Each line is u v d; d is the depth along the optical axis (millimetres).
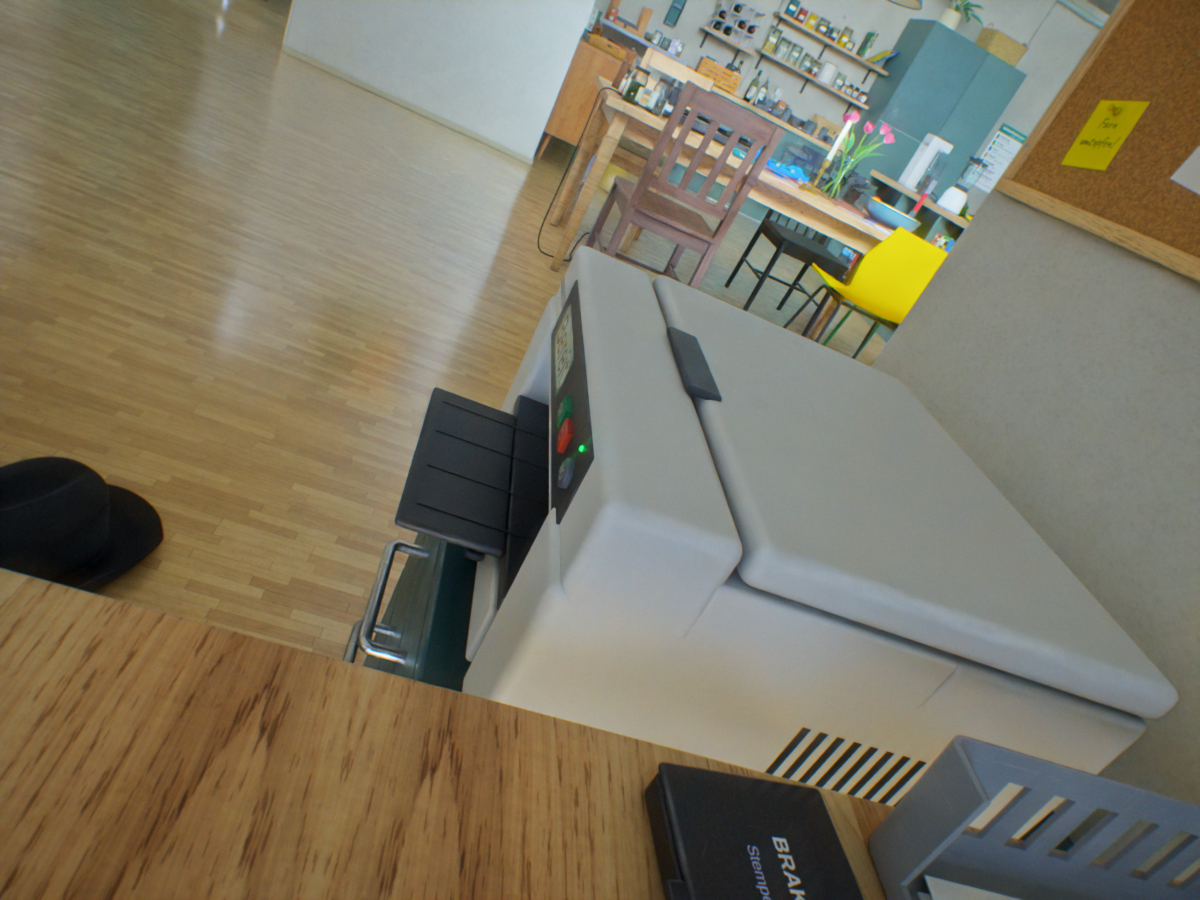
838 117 7695
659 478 363
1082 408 769
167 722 230
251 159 2868
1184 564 623
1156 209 753
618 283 609
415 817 239
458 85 4804
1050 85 7637
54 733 214
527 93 4848
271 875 208
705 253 3062
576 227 3259
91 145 2358
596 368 447
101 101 2697
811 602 360
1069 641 404
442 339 2302
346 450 1645
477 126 4932
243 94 3534
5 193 1906
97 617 248
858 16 7240
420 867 227
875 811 331
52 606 245
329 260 2419
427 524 464
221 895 199
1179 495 646
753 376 547
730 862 255
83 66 2915
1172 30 811
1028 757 296
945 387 977
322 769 239
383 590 597
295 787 231
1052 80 7614
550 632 360
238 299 1974
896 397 679
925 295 1085
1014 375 872
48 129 2320
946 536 452
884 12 7234
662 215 2976
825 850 277
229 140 2936
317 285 2237
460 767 261
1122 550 677
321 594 1287
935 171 7426
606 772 286
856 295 3189
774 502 387
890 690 394
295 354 1874
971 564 433
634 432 393
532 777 270
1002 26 7344
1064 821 316
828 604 361
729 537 346
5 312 1531
